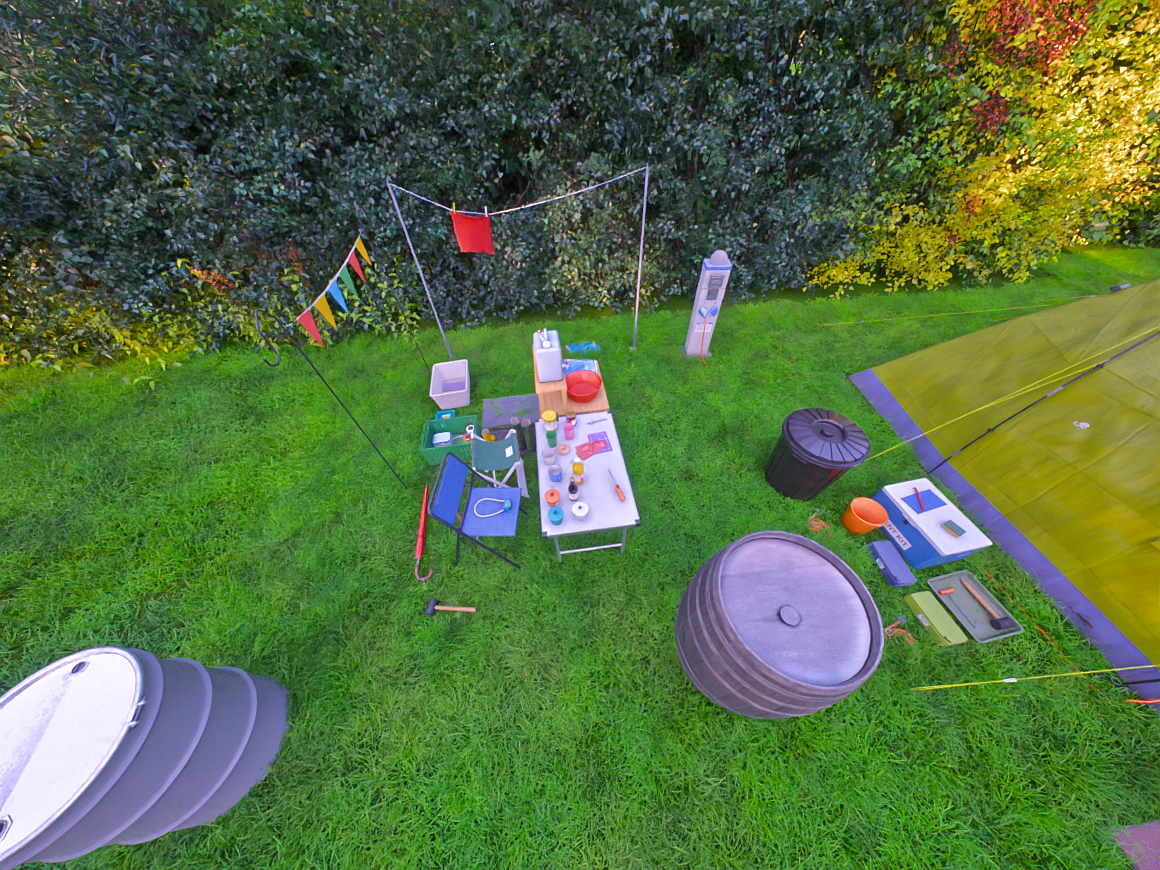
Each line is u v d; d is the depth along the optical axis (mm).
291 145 3121
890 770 1689
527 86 3348
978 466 2463
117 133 3255
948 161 3449
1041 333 2321
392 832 1612
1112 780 1613
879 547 2333
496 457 2597
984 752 1719
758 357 3737
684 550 2448
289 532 2663
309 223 4037
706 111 3585
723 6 2824
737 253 4077
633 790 1691
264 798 1729
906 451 2880
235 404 3692
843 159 3475
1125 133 3367
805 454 2256
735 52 3254
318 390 3727
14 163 3404
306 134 3405
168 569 2543
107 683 1367
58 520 2840
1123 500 1890
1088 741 1735
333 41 3288
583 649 2074
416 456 3078
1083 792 1590
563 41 2967
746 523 2512
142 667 1382
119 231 3586
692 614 1574
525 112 3412
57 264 3655
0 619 2344
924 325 3974
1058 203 4423
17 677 2128
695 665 1631
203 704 1532
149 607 2355
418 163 3663
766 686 1265
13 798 1165
